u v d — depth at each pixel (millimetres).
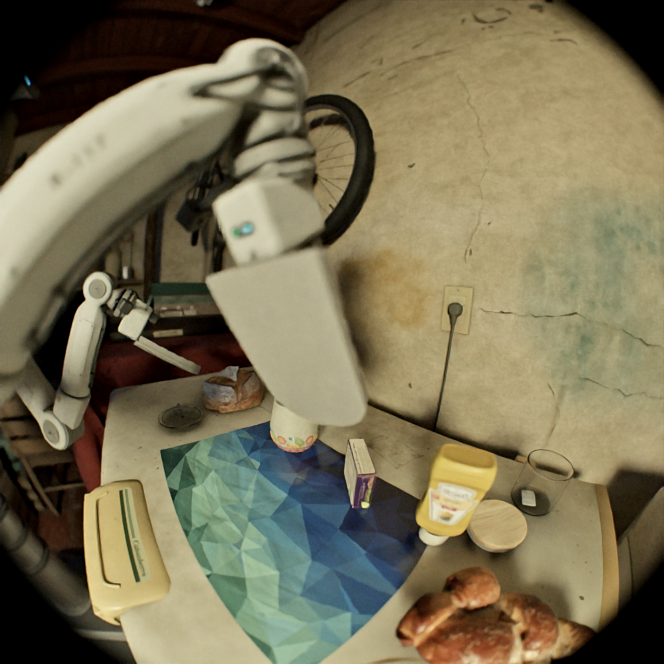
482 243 488
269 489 305
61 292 68
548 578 107
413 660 65
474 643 52
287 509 271
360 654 79
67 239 61
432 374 615
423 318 624
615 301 277
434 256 583
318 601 140
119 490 210
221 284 154
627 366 257
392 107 587
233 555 182
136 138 64
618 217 239
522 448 434
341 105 569
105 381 581
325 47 753
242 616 109
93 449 502
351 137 728
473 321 526
